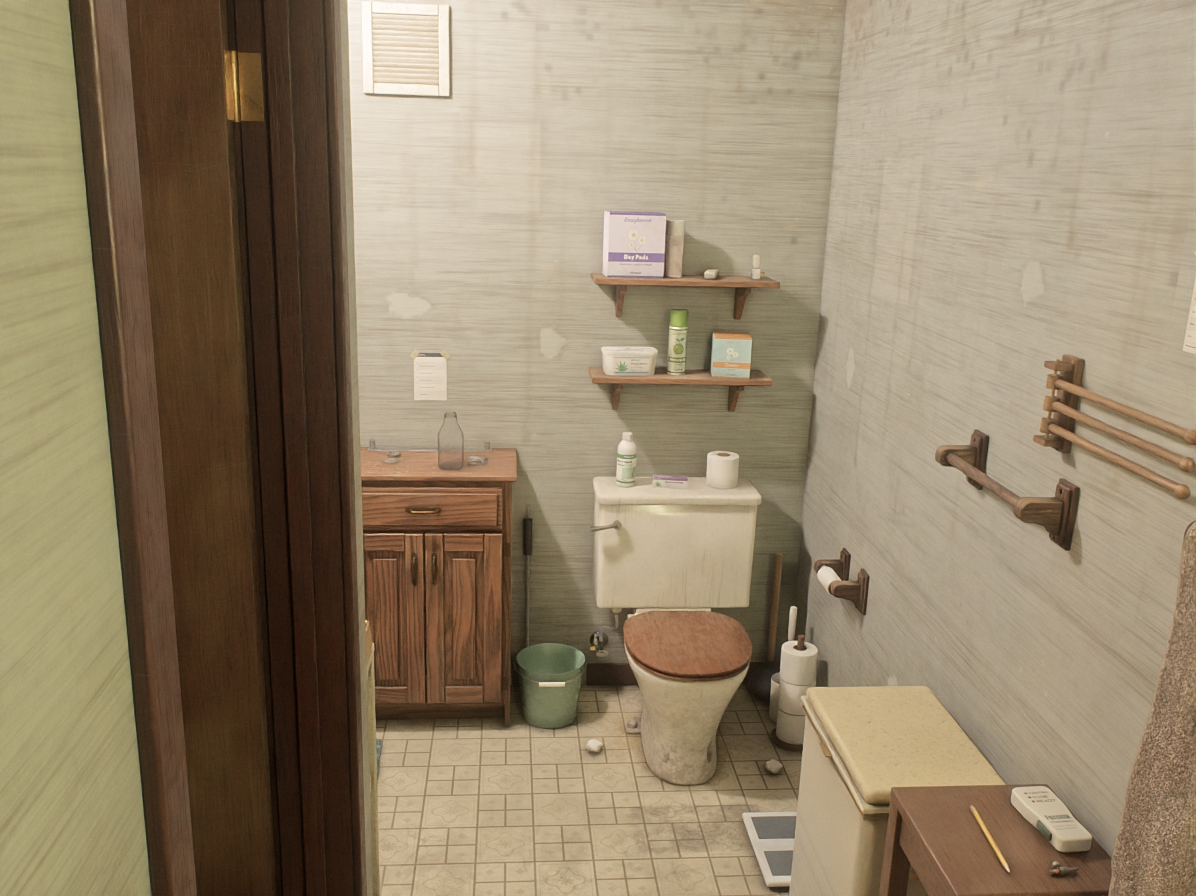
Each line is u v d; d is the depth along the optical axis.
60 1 0.592
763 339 3.387
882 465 2.802
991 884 1.610
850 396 3.068
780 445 3.486
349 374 1.589
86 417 0.634
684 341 3.254
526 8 3.069
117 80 0.639
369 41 3.042
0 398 0.526
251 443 1.570
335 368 1.551
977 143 2.251
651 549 3.302
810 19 3.140
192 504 1.535
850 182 3.086
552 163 3.190
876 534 2.843
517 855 2.745
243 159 1.458
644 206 3.246
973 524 2.254
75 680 0.621
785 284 3.345
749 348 3.233
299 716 1.674
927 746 2.106
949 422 2.381
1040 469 1.973
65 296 0.602
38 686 0.572
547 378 3.363
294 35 1.421
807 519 3.494
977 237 2.247
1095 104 1.799
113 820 0.684
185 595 1.570
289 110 1.435
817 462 3.388
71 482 0.613
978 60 2.250
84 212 0.628
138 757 0.730
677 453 3.465
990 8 2.196
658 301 3.327
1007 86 2.118
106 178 0.628
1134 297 1.682
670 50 3.132
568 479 3.458
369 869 2.001
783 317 3.373
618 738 3.322
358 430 1.798
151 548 0.708
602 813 2.934
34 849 0.569
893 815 1.850
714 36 3.131
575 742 3.291
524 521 3.451
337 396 1.562
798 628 3.590
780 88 3.186
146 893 0.749
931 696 2.310
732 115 3.195
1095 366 1.792
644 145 3.198
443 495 3.104
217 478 1.527
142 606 0.700
